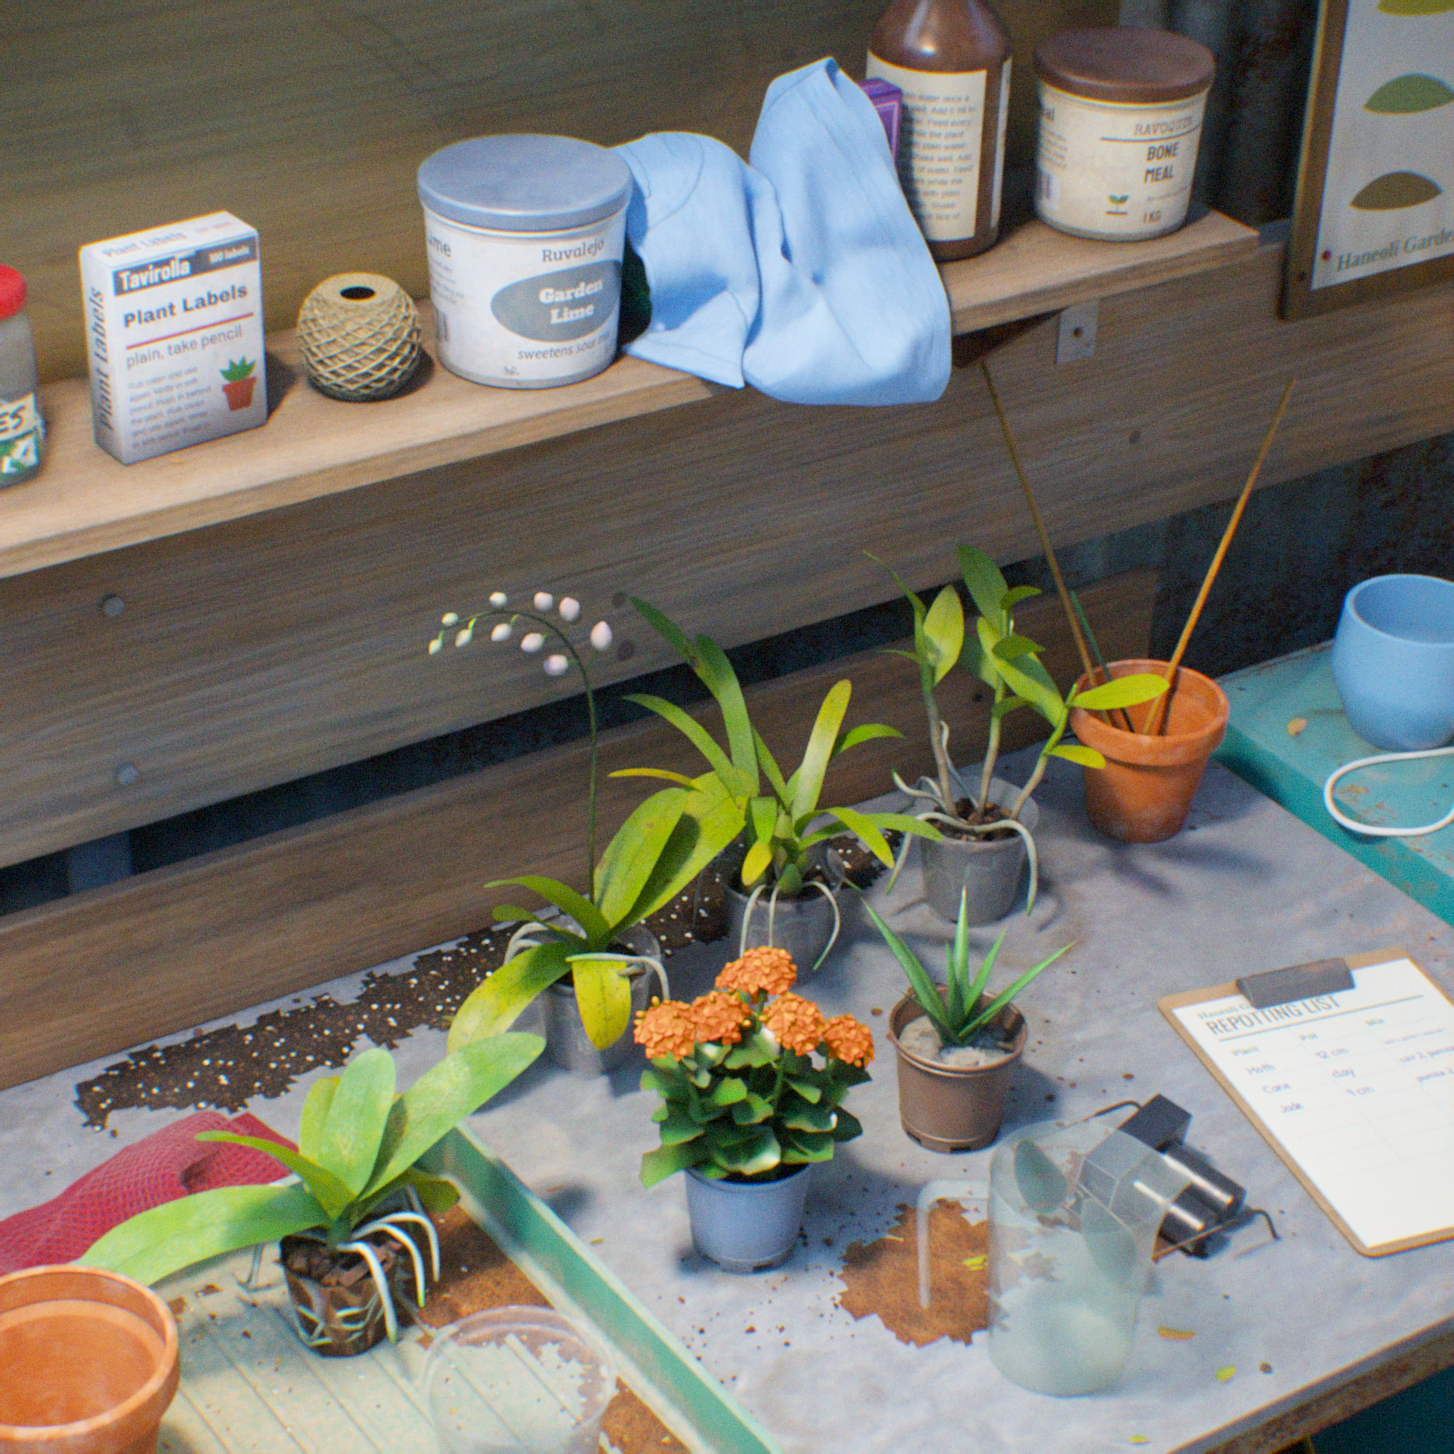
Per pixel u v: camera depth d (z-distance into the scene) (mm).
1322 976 2450
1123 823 2616
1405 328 2818
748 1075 2134
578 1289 2110
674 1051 2019
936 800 2496
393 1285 2074
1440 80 2678
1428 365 2859
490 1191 2186
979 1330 2117
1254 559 3024
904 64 2218
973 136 2243
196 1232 1999
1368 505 3085
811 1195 2232
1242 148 2761
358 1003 2408
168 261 1933
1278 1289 2161
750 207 2168
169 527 1946
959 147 2243
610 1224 2199
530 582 2395
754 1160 2085
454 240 2044
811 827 2636
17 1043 2291
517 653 2420
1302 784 2733
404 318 2051
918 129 2237
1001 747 2735
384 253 2186
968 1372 2082
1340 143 2646
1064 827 2647
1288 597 3083
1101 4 2443
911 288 2202
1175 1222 2176
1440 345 2856
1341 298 2738
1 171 1999
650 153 2151
